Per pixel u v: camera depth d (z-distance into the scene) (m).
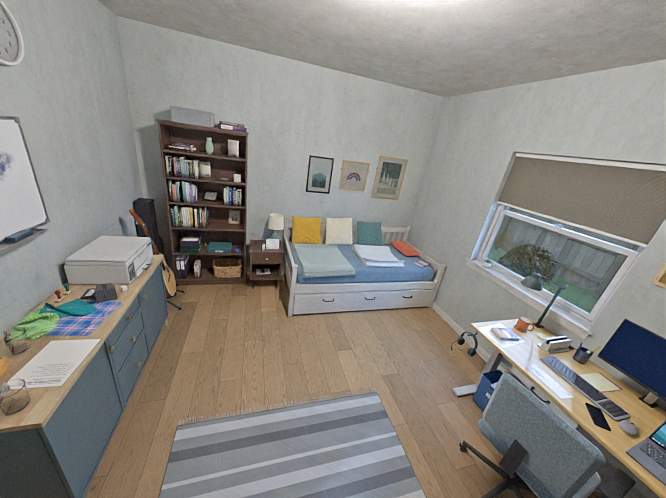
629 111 1.735
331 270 2.861
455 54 1.996
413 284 3.277
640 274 1.668
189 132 2.788
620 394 1.600
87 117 1.935
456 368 2.574
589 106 1.943
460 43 1.798
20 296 1.408
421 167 3.754
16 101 1.357
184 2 1.829
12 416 0.975
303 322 2.882
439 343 2.885
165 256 3.294
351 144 3.340
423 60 2.225
